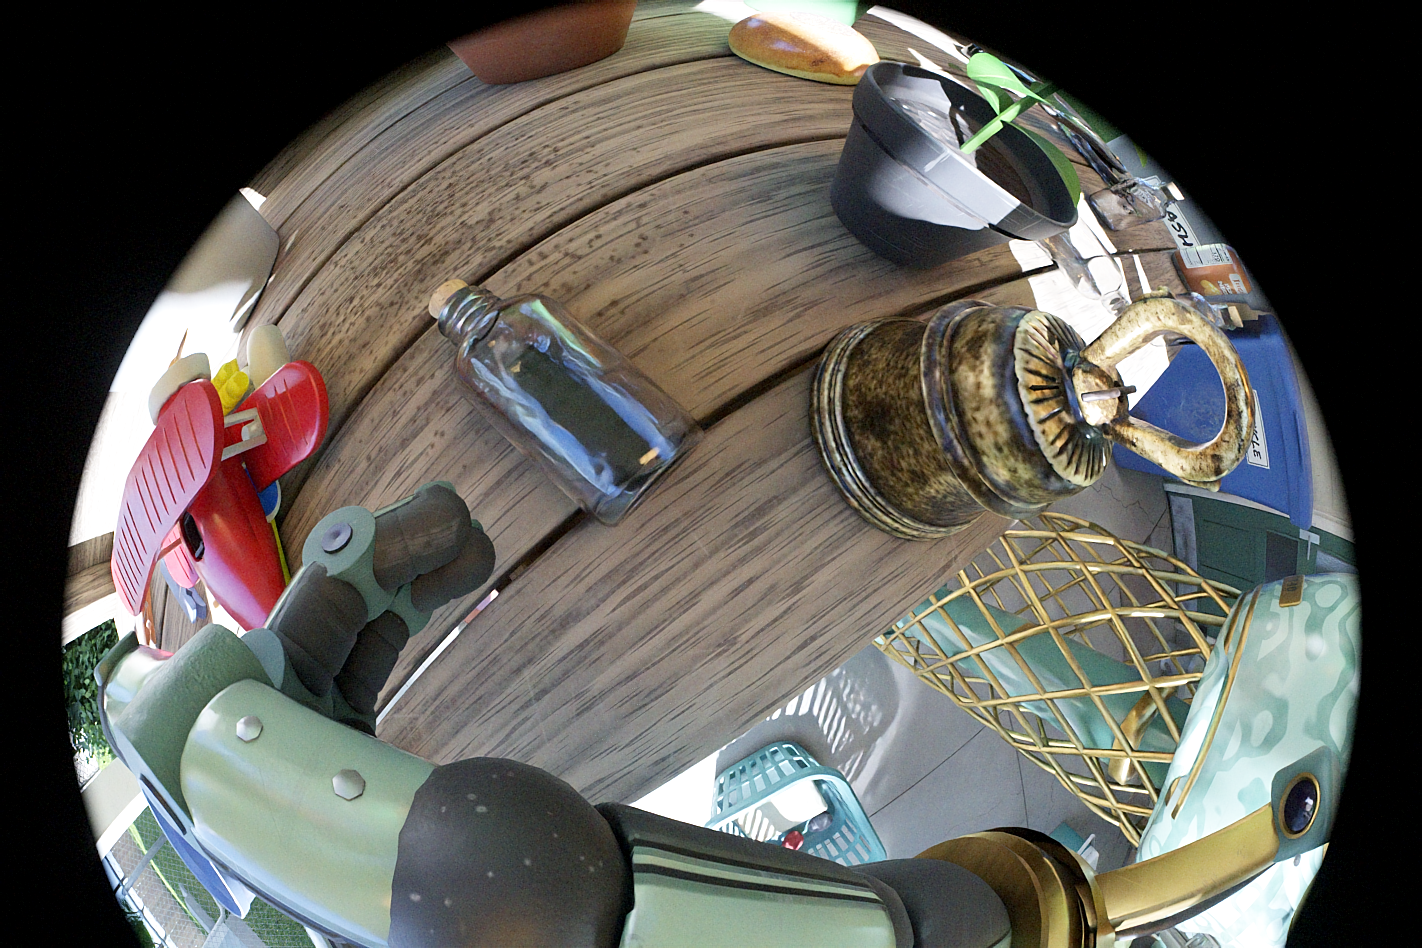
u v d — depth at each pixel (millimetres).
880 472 113
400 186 59
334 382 93
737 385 120
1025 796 1475
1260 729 71
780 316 112
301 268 60
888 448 104
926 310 185
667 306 108
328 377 91
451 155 60
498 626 136
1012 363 56
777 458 129
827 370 112
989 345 59
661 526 132
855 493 126
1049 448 61
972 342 63
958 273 107
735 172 87
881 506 125
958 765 1313
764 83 58
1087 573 274
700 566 138
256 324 62
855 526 139
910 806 1341
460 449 114
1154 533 1145
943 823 1413
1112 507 1071
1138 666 201
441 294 73
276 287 58
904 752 1248
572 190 83
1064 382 52
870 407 102
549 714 148
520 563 143
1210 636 1066
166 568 76
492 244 88
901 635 623
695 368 117
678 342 113
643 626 142
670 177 90
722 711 156
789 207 95
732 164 85
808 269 106
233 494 69
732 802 1131
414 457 112
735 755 1164
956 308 69
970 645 444
